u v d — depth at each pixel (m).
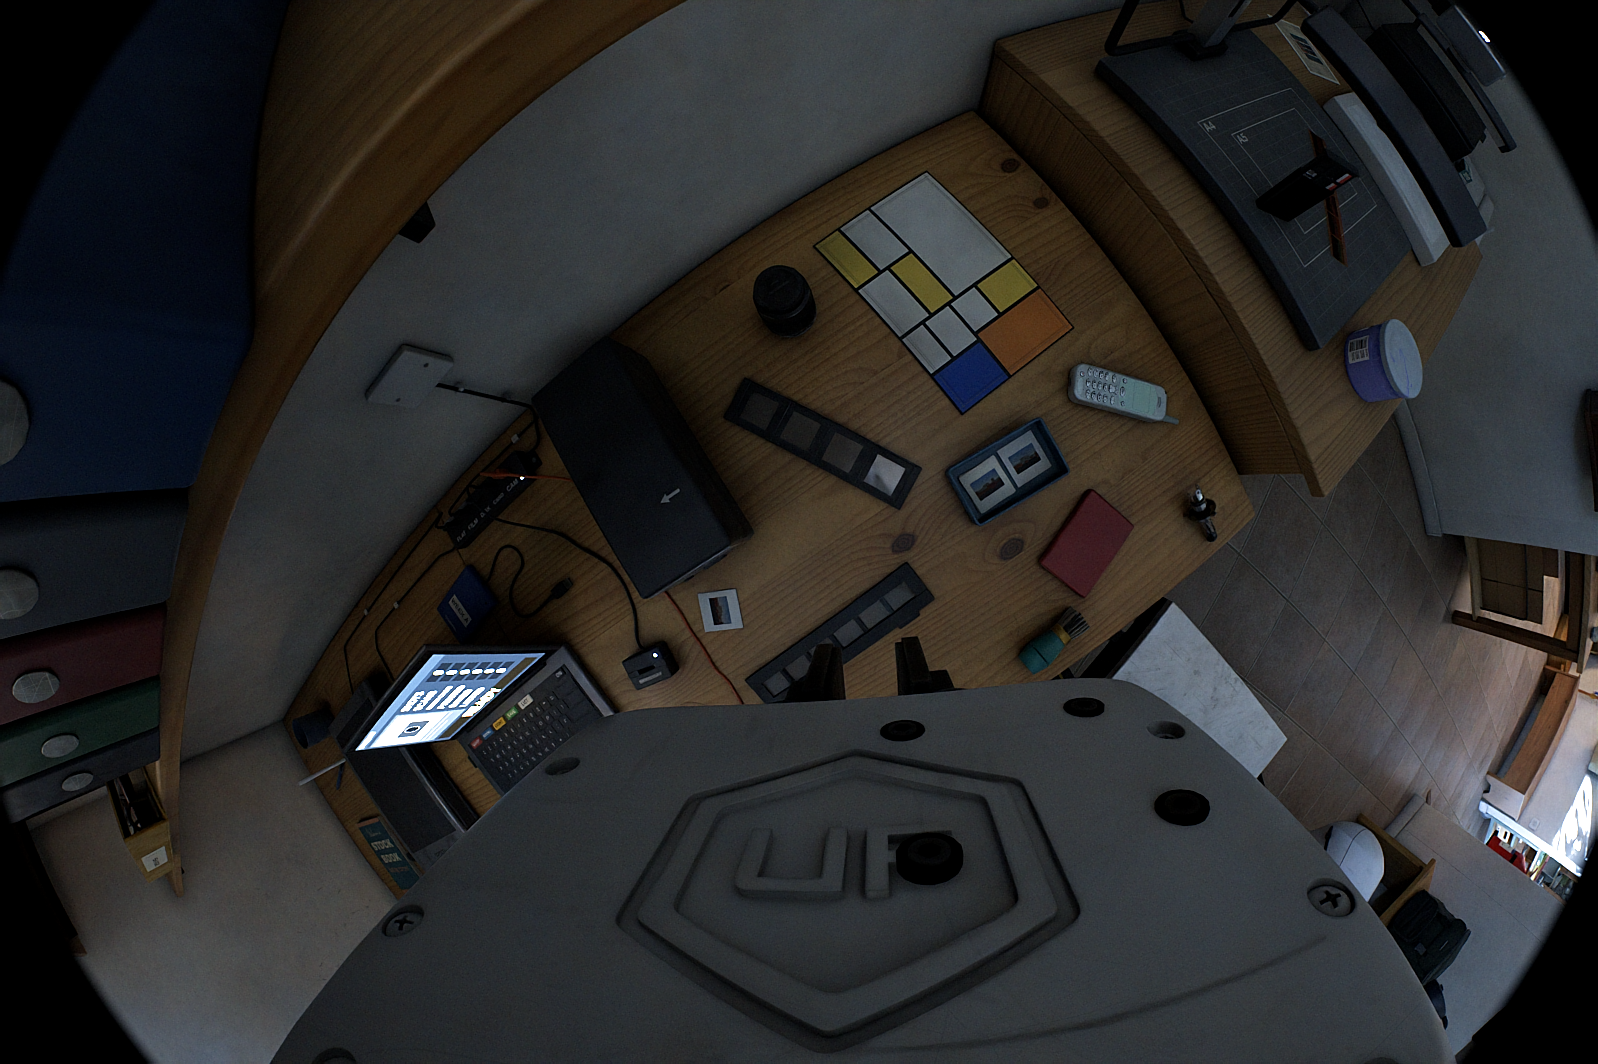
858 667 0.617
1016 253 0.548
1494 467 0.597
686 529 0.508
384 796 0.701
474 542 0.672
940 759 0.056
